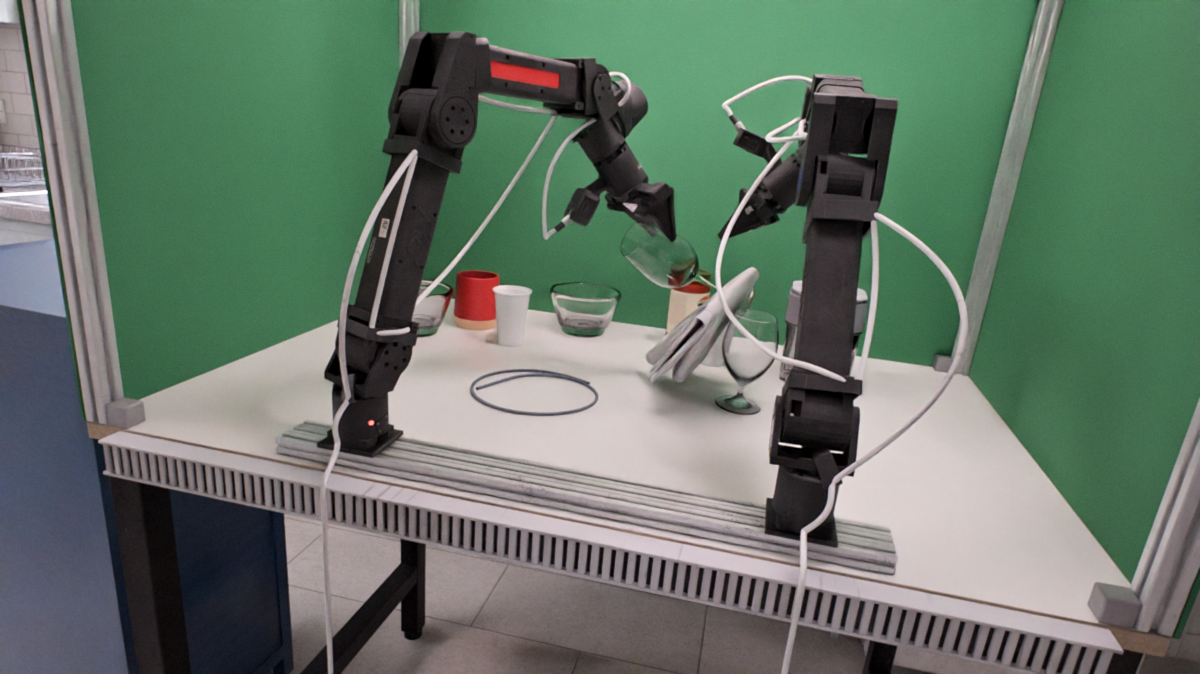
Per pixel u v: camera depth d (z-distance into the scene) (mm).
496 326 1407
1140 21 886
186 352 1013
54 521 1196
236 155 1049
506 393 1077
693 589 709
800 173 800
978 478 929
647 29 1342
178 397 963
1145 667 1876
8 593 1287
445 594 2022
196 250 1003
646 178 1059
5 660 1348
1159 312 745
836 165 765
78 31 792
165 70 909
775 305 1433
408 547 1752
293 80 1144
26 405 1135
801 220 1376
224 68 1002
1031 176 1184
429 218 800
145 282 928
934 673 1819
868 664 1561
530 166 1468
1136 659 666
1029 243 1146
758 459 929
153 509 926
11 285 1183
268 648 1612
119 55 844
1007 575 718
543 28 1385
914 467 945
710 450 943
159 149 918
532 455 886
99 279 831
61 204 791
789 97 1319
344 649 1475
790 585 682
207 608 1408
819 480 693
